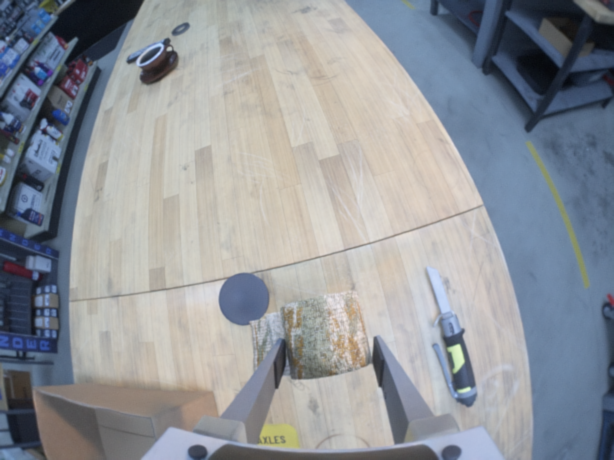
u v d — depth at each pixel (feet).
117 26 11.283
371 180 1.451
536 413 1.779
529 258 2.856
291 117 1.785
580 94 2.787
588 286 2.172
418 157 1.417
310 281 1.334
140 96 2.490
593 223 2.460
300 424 1.036
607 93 2.462
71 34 10.603
